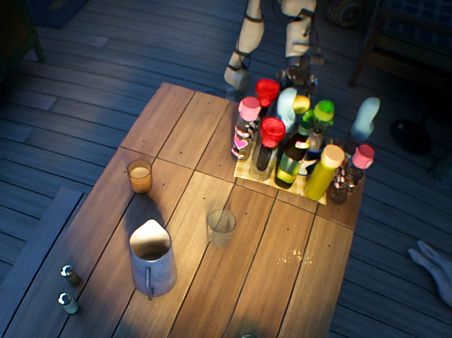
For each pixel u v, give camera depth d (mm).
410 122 2200
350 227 1096
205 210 1108
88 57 2394
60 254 1061
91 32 2500
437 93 2340
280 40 2479
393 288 1823
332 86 2315
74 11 2596
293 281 1036
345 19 2473
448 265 1696
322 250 1068
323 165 982
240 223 1094
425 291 1818
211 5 2629
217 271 1044
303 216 1105
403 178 2061
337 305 1792
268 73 2338
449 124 2237
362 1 2357
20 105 2249
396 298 1804
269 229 1089
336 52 2456
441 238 1927
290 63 1016
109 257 1057
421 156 2127
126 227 1089
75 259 1055
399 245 1906
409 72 2050
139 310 1007
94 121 2174
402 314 1776
